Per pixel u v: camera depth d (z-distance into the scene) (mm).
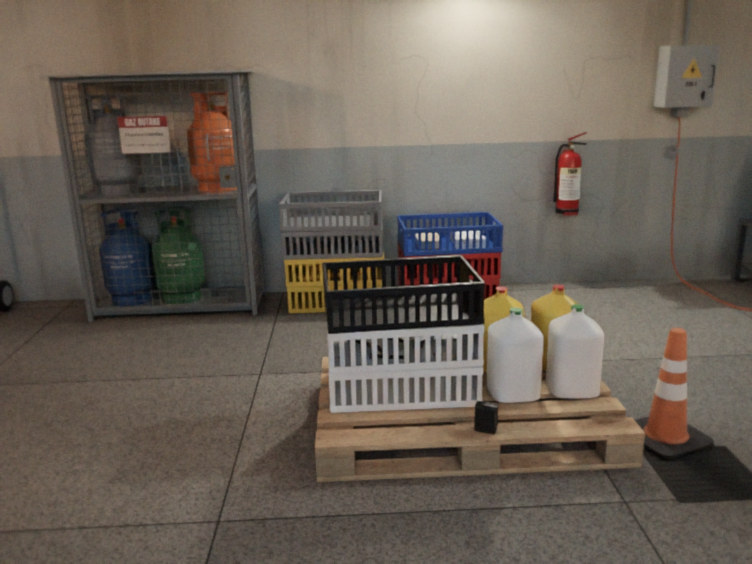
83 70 4147
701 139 4442
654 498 2362
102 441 2811
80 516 2341
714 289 4466
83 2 4033
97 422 2964
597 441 2599
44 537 2239
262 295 4468
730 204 4584
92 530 2268
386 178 4428
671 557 2082
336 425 2634
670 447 2628
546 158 4435
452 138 4369
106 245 4157
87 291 4102
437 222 4480
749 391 3098
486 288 4569
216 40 4129
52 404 3135
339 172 4402
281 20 4111
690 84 4180
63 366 3537
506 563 2073
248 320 4117
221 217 4457
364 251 4234
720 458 2586
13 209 4381
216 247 4516
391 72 4230
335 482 2497
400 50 4194
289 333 3902
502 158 4422
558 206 4404
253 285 4137
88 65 4140
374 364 2637
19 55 4105
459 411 2686
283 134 4314
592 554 2102
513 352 2671
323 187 4427
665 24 4217
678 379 2607
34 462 2672
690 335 3737
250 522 2288
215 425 2916
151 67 4159
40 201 4373
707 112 4391
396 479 2506
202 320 4136
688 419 2872
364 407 2693
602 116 4369
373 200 4405
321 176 4405
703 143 4451
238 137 3869
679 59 4133
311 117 4291
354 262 2901
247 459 2657
